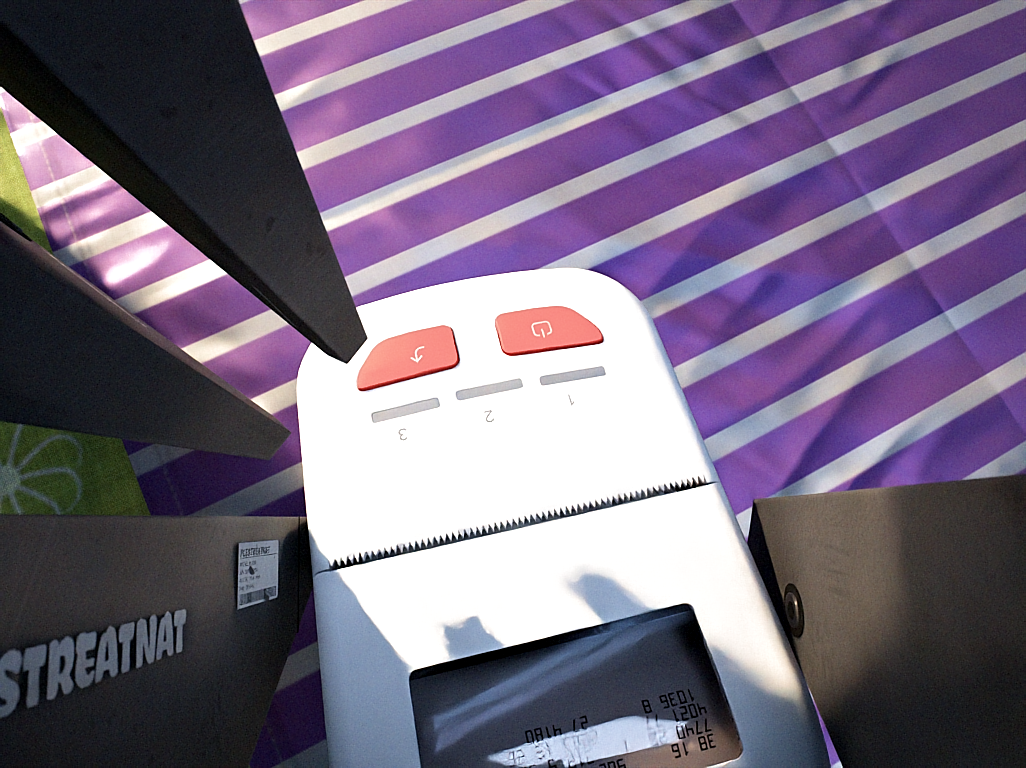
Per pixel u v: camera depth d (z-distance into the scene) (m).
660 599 0.114
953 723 0.068
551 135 0.250
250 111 0.069
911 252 0.247
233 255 0.080
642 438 0.130
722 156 0.252
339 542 0.120
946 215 0.252
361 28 0.257
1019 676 0.058
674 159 0.250
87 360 0.069
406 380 0.138
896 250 0.246
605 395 0.136
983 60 0.271
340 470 0.128
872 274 0.243
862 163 0.255
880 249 0.246
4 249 0.057
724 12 0.269
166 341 0.094
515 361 0.140
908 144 0.259
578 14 0.264
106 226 0.230
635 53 0.261
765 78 0.262
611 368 0.139
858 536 0.087
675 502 0.123
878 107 0.262
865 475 0.224
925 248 0.247
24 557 0.057
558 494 0.125
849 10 0.273
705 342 0.233
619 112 0.254
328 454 0.129
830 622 0.097
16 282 0.059
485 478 0.126
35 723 0.057
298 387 0.139
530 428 0.132
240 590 0.098
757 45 0.266
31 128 0.238
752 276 0.240
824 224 0.247
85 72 0.055
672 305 0.235
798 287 0.240
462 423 0.133
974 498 0.063
